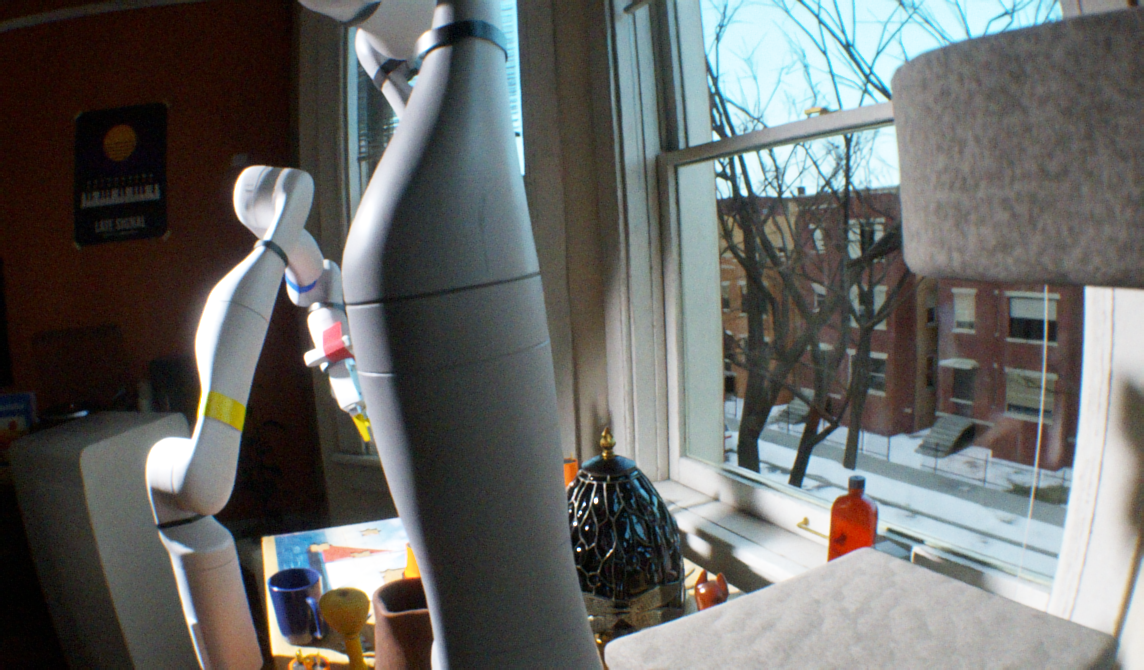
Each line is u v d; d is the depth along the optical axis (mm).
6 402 2207
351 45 2125
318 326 1185
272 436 2900
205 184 2680
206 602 753
